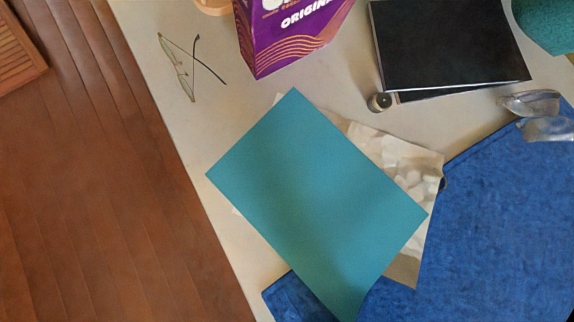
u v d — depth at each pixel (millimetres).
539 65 377
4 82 1110
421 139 351
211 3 363
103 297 990
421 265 315
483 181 338
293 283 307
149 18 377
